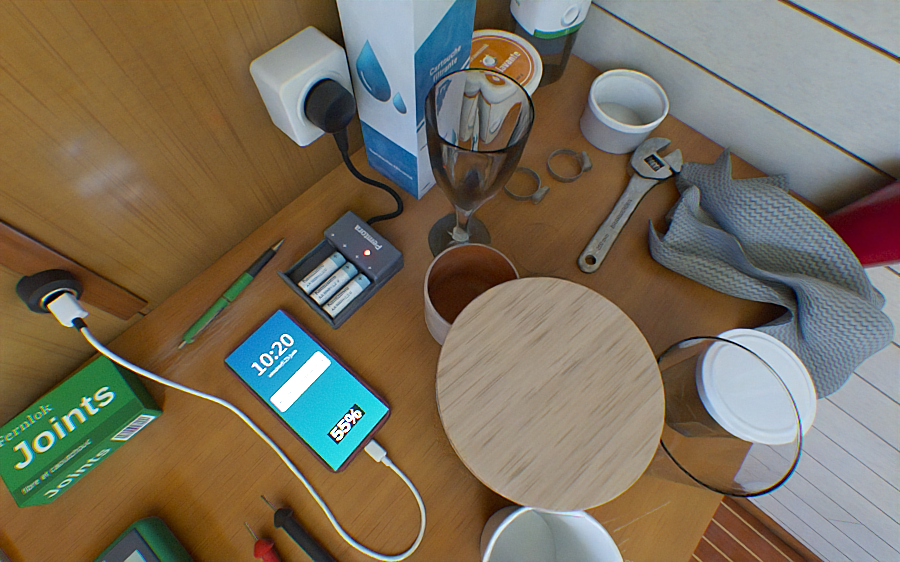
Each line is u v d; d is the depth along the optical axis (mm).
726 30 434
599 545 262
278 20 310
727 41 440
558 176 478
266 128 366
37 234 278
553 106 531
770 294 412
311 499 346
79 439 329
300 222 447
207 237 396
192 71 286
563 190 481
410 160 410
